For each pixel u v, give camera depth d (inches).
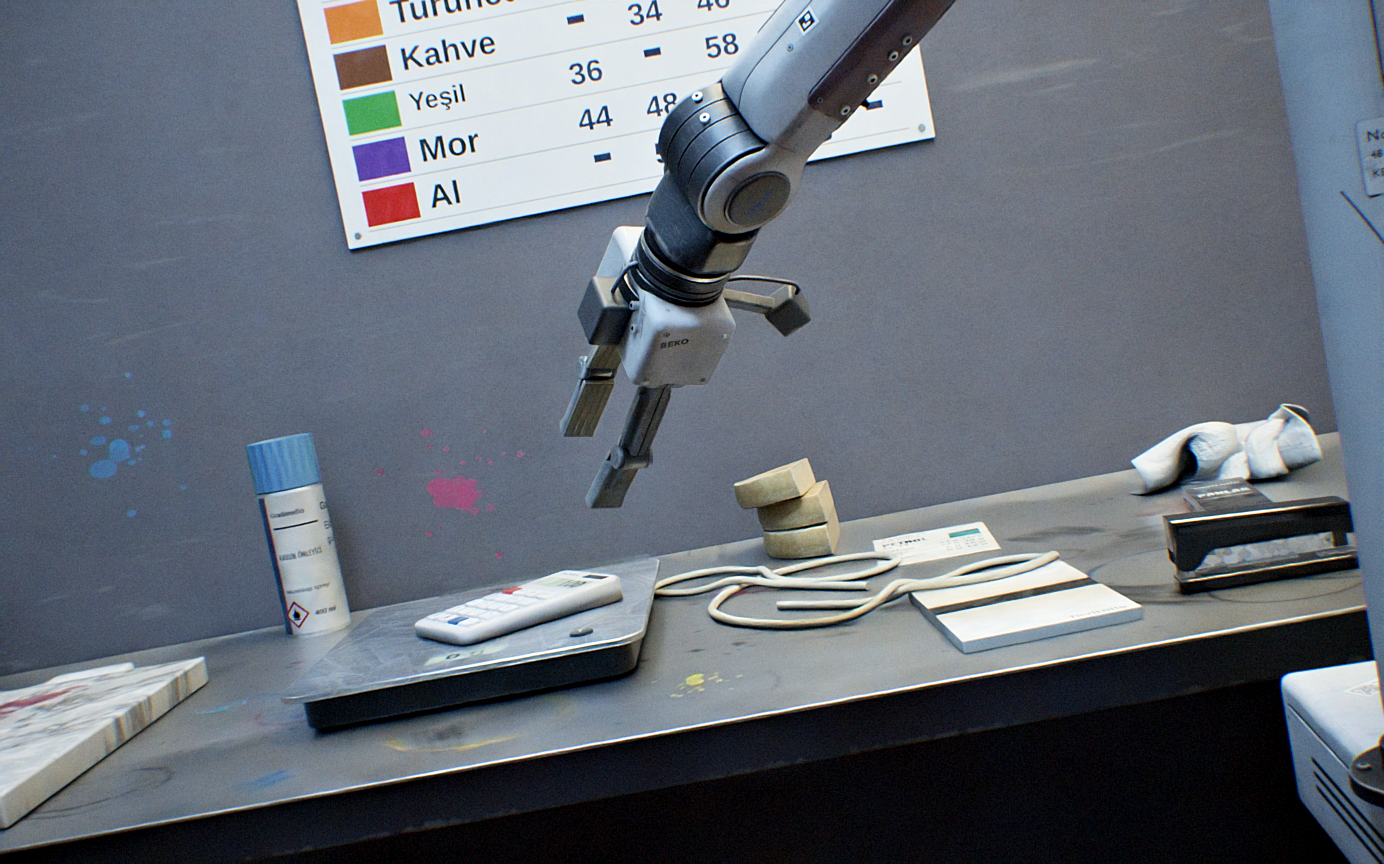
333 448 67.32
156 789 43.33
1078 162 65.64
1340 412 28.24
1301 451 56.66
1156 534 52.05
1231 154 65.48
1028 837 68.12
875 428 66.76
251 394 67.20
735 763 40.40
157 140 66.37
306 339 66.95
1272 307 65.98
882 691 39.36
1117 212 65.78
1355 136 26.97
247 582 67.90
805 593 53.27
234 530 67.72
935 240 66.04
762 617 50.74
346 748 43.89
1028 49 65.29
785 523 60.08
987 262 66.07
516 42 65.54
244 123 66.23
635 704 42.71
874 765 68.00
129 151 66.44
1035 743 67.76
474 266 66.54
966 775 67.95
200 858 40.91
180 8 65.89
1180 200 65.68
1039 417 66.57
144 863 40.96
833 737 40.29
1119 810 67.93
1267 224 65.69
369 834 40.76
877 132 65.54
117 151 66.45
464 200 66.14
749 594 54.92
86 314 67.06
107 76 66.19
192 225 66.64
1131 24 65.12
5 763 45.58
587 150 65.85
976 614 44.08
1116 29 65.15
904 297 66.27
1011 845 68.17
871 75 36.56
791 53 36.30
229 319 66.95
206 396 67.25
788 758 40.36
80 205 66.67
